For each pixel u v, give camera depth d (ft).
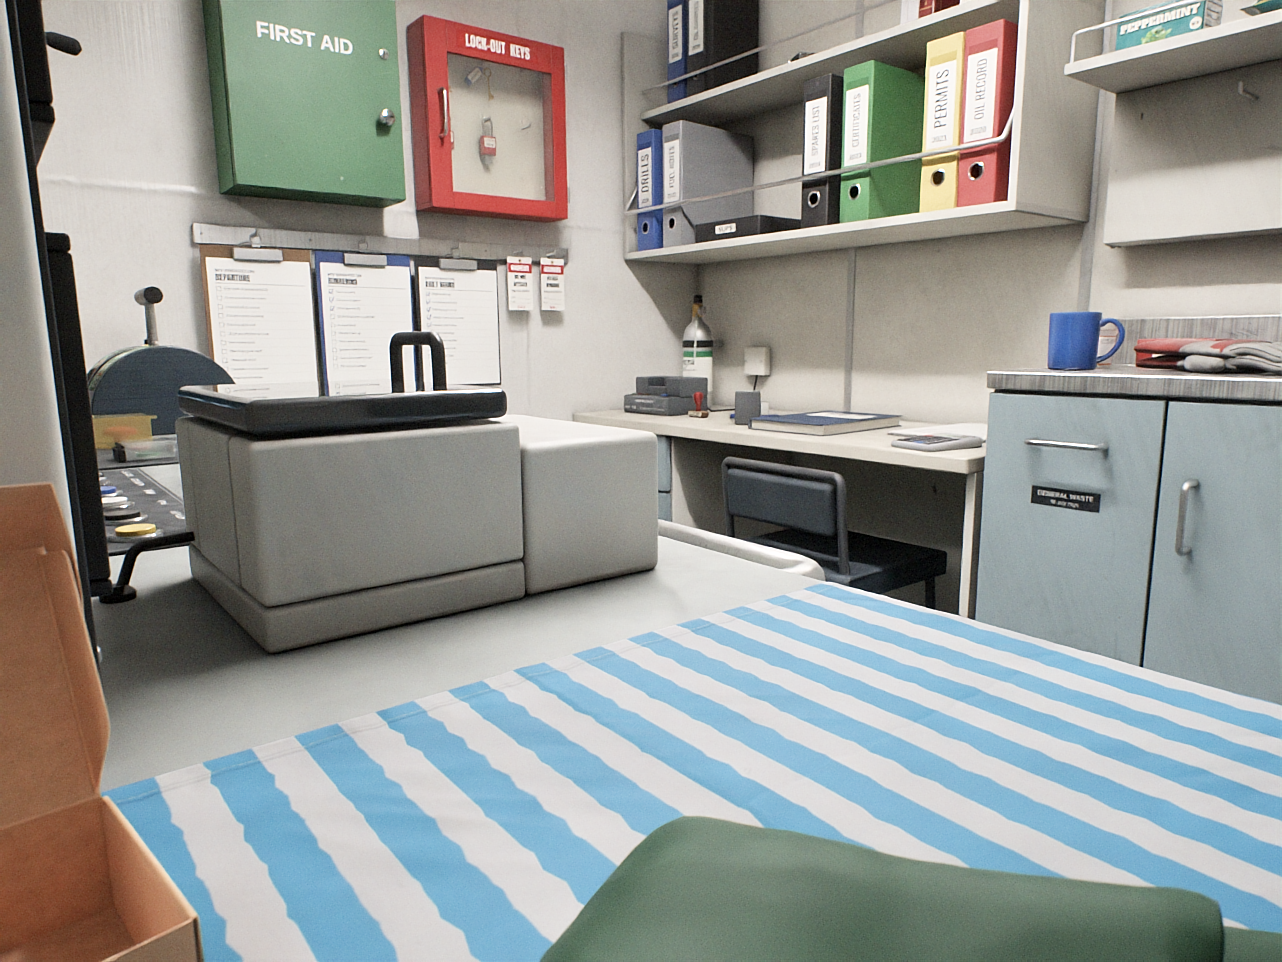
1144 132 5.092
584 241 7.853
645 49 7.910
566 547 1.559
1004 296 6.207
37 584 0.702
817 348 7.628
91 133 5.457
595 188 7.852
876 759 0.926
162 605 1.506
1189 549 4.013
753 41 7.637
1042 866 0.741
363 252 6.483
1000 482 4.742
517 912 0.686
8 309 0.819
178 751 0.968
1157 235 5.101
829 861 0.595
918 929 0.545
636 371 8.423
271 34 5.596
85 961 0.626
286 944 0.653
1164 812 0.822
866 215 5.928
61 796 0.655
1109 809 0.828
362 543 1.320
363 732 1.005
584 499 1.570
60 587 0.671
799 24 7.375
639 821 0.815
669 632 1.337
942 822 0.809
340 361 6.476
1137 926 0.513
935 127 5.445
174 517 2.212
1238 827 0.796
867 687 1.119
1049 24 5.066
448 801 0.853
